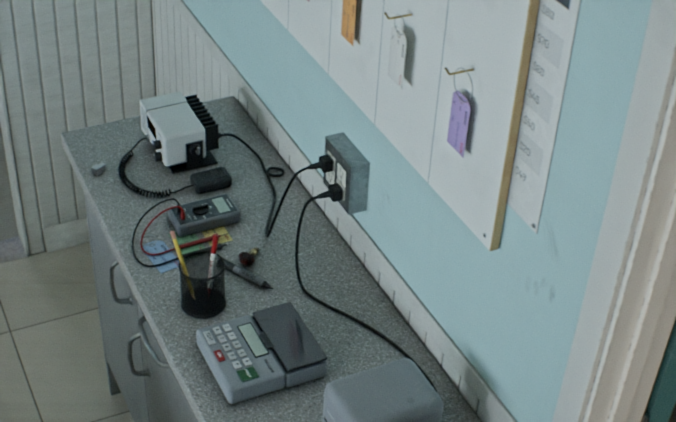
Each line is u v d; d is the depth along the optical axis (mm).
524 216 1622
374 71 1929
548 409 1692
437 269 1933
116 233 2269
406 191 1972
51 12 3125
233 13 2597
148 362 2434
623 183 1368
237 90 2707
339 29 2020
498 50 1545
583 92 1418
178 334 2039
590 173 1447
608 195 1404
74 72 3276
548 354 1655
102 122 3426
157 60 3347
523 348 1720
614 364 1535
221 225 2297
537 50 1487
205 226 2278
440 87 1726
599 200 1443
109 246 2532
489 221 1686
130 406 2836
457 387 1974
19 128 3297
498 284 1746
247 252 2187
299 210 2363
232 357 1931
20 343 3261
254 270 2198
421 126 1817
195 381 1945
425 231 1940
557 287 1588
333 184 2136
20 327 3318
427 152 1819
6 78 3179
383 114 1937
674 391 1660
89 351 3254
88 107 3371
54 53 3207
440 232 1888
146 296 2119
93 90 3344
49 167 3430
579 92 1426
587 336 1525
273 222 2209
